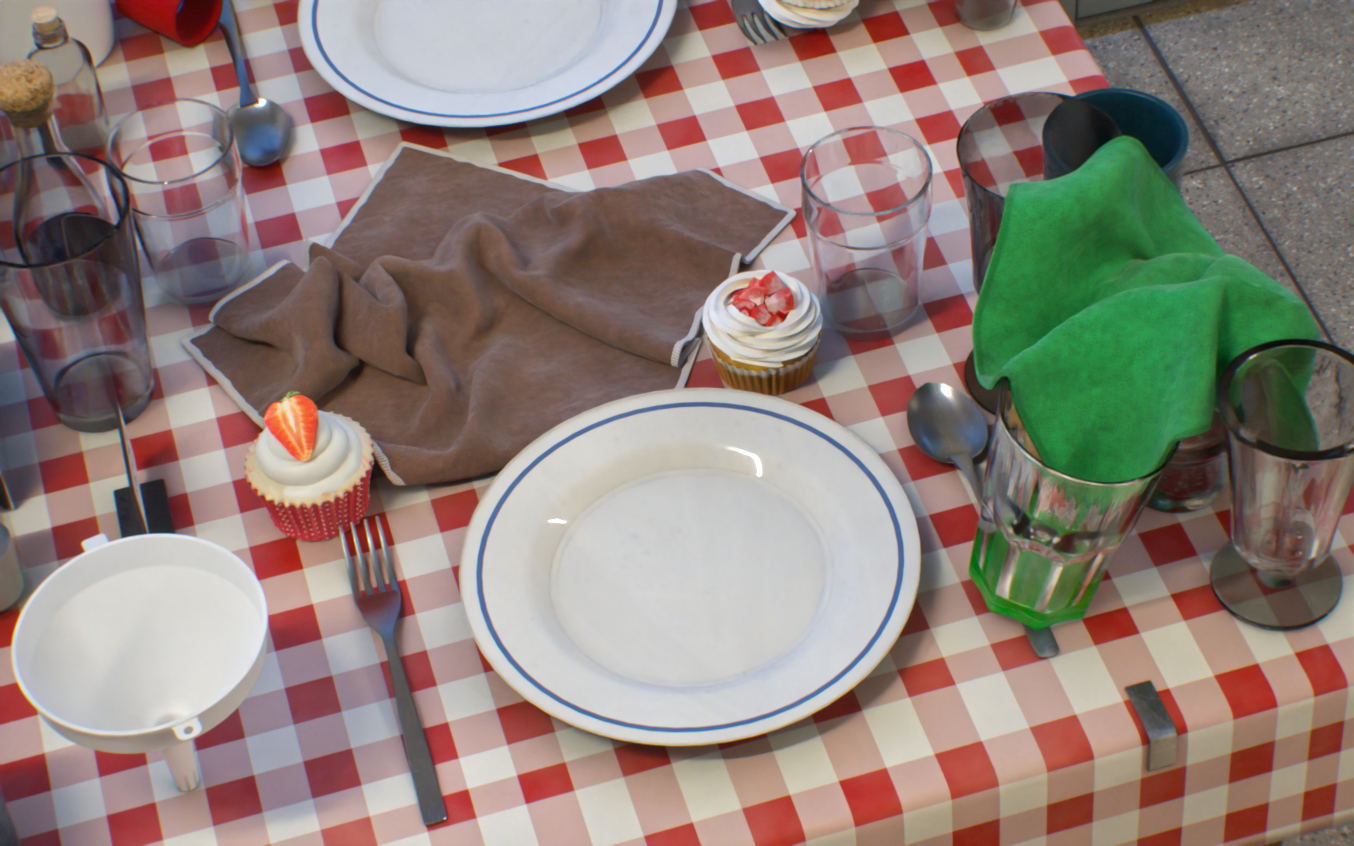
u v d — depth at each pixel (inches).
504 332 64.97
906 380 63.40
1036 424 56.20
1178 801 58.25
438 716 57.90
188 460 63.01
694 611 58.95
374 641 59.30
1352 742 58.64
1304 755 58.45
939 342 64.12
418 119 68.92
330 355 63.29
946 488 61.21
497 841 55.78
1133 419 56.25
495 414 62.71
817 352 64.13
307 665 58.97
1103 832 58.25
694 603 59.09
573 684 57.31
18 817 56.82
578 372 63.92
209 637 55.57
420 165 68.95
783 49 71.19
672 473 61.53
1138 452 56.19
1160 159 63.72
